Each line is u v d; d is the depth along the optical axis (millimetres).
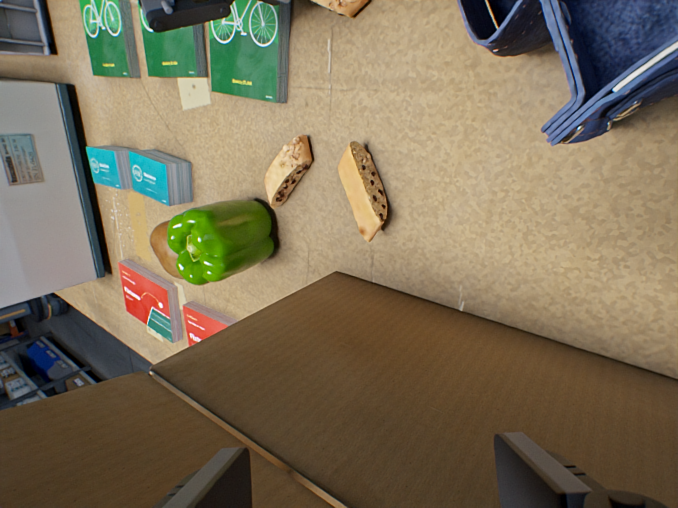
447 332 315
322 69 360
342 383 253
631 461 205
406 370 267
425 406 236
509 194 299
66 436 189
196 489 83
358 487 186
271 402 235
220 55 407
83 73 603
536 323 316
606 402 246
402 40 310
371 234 352
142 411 218
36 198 625
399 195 353
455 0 280
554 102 265
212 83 426
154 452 189
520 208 297
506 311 328
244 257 414
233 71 403
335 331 311
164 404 227
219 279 406
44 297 3404
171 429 207
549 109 267
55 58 639
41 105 597
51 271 672
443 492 185
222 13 288
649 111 238
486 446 210
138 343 796
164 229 486
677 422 232
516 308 322
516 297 319
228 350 282
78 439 188
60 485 161
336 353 283
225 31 393
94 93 602
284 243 459
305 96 379
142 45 500
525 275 310
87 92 613
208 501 82
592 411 238
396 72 321
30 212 624
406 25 305
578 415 235
